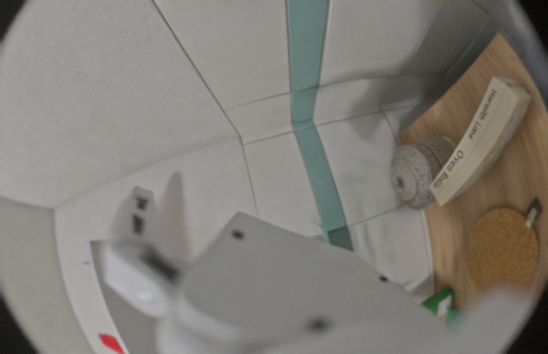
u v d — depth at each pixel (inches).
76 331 10.54
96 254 9.19
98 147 11.64
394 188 11.35
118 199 18.32
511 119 2.14
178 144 16.27
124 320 8.34
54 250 17.00
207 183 17.40
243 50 8.10
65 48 3.22
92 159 12.78
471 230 7.19
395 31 7.42
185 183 17.68
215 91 10.61
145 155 16.12
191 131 14.87
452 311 7.16
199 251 15.81
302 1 5.74
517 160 3.23
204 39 6.77
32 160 7.10
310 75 11.14
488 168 5.39
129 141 12.90
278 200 15.87
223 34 6.82
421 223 13.59
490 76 3.83
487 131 3.33
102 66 5.68
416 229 13.54
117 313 8.13
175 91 9.87
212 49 7.50
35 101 3.81
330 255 3.06
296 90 12.64
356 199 15.10
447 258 9.99
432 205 12.39
